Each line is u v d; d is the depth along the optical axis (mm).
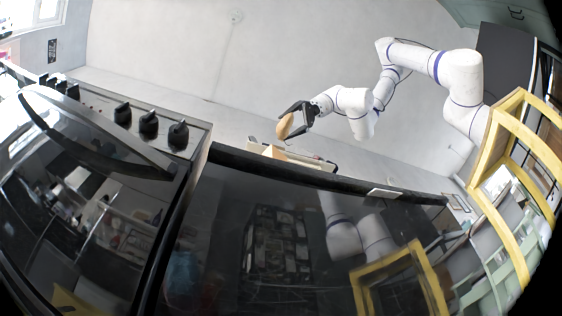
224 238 243
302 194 387
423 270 237
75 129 226
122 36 1687
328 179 433
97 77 1640
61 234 158
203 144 358
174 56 1854
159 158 247
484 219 343
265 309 161
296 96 2083
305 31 1751
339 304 179
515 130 158
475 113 382
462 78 379
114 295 84
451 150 2499
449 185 2485
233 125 1791
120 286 96
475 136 382
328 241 290
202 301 150
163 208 200
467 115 418
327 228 318
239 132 1715
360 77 1961
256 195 344
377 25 1667
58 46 1148
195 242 220
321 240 289
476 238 374
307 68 1934
